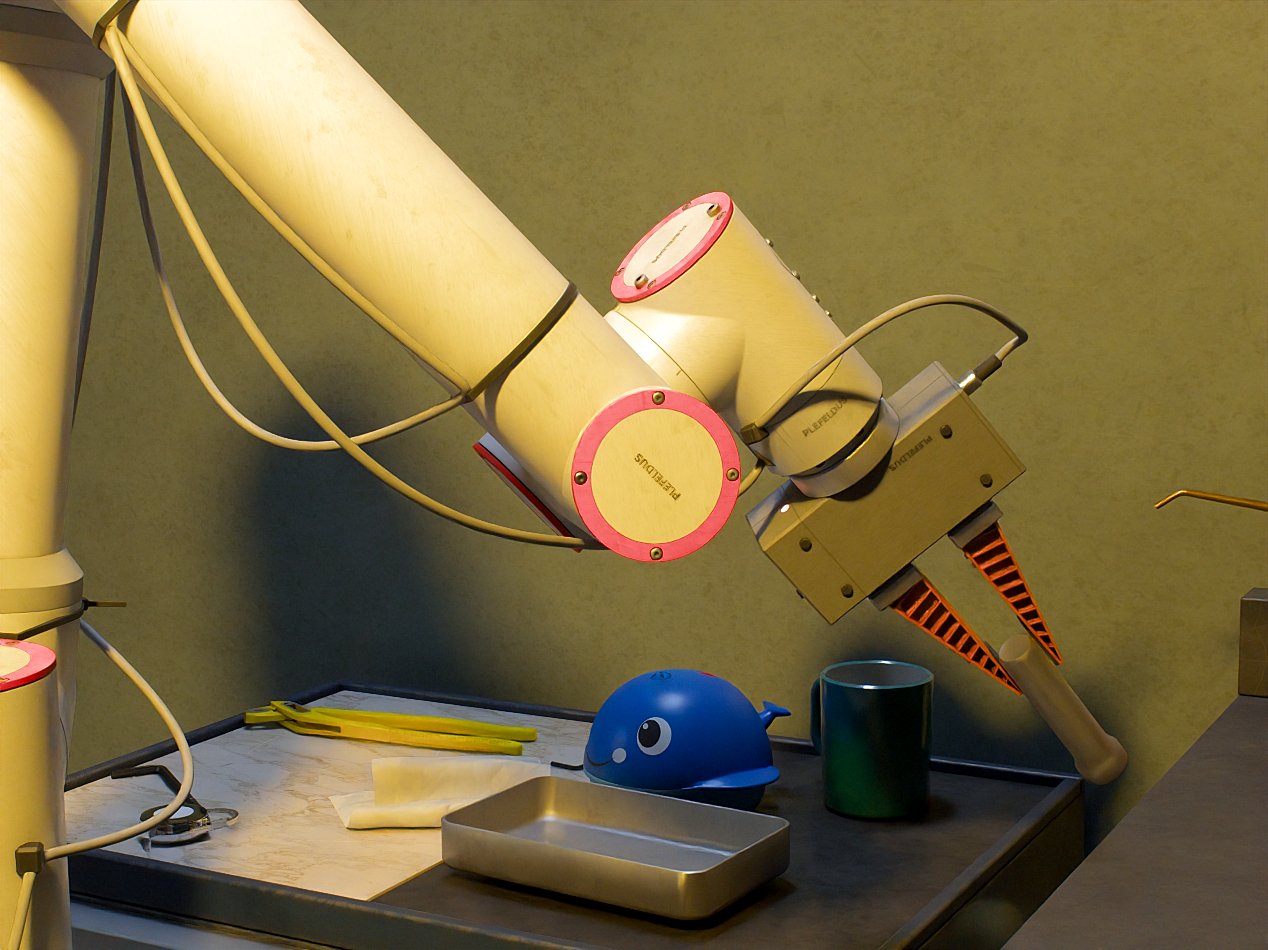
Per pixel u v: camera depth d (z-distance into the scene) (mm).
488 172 1656
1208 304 1382
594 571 1656
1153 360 1406
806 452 1036
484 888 1230
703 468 891
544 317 872
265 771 1486
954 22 1445
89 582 1942
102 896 1281
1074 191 1418
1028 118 1427
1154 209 1392
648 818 1291
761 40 1521
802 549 1072
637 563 1635
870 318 1506
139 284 1861
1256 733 1269
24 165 937
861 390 1037
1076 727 1147
